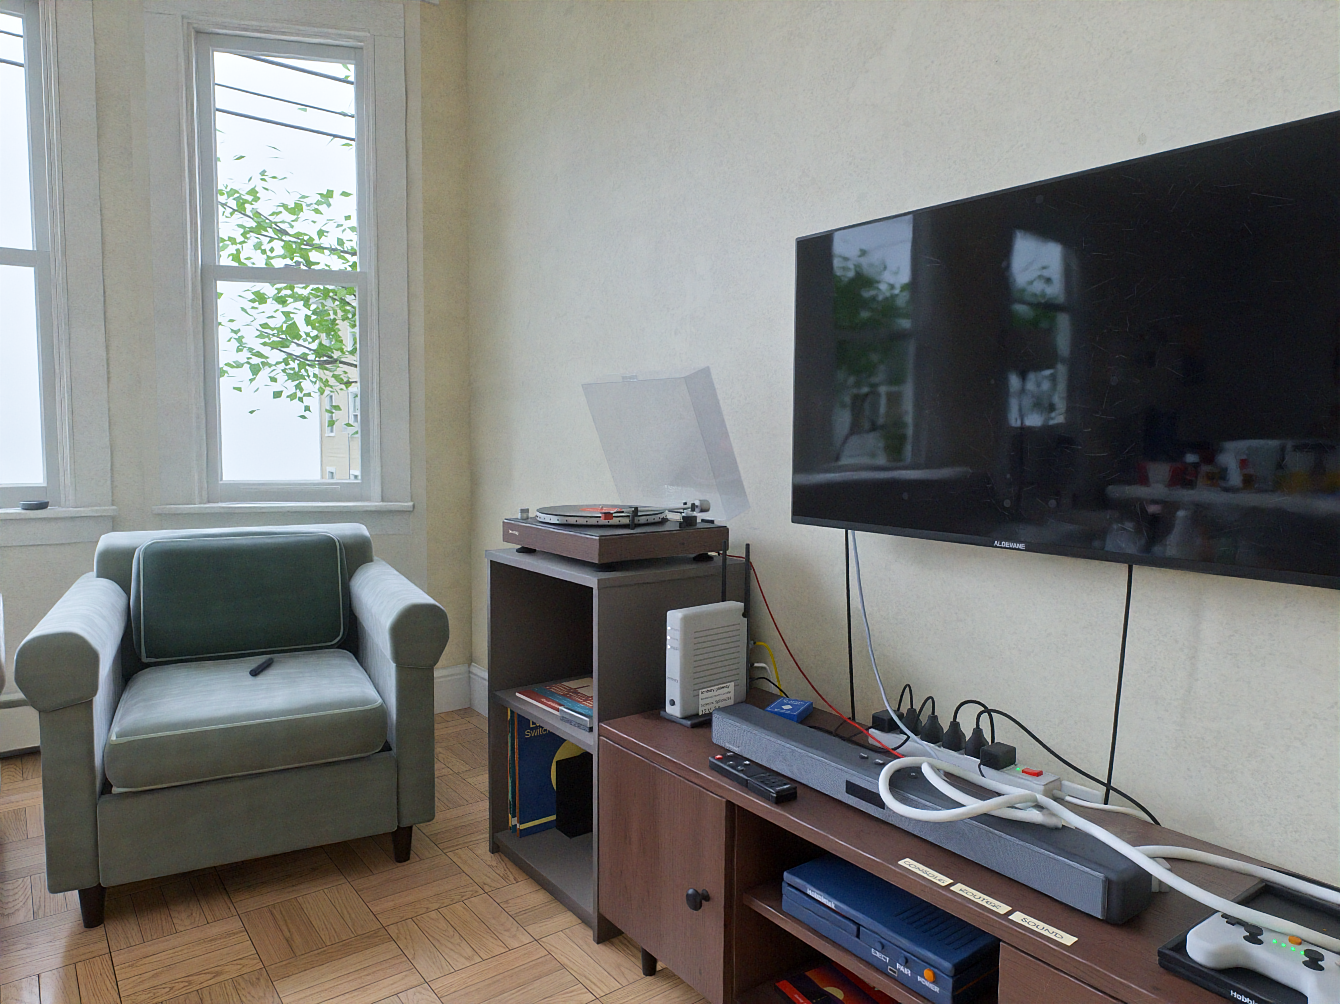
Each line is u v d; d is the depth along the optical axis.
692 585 1.858
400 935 1.794
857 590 1.792
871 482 1.594
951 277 1.444
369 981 1.644
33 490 2.781
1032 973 0.964
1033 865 1.044
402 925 1.830
